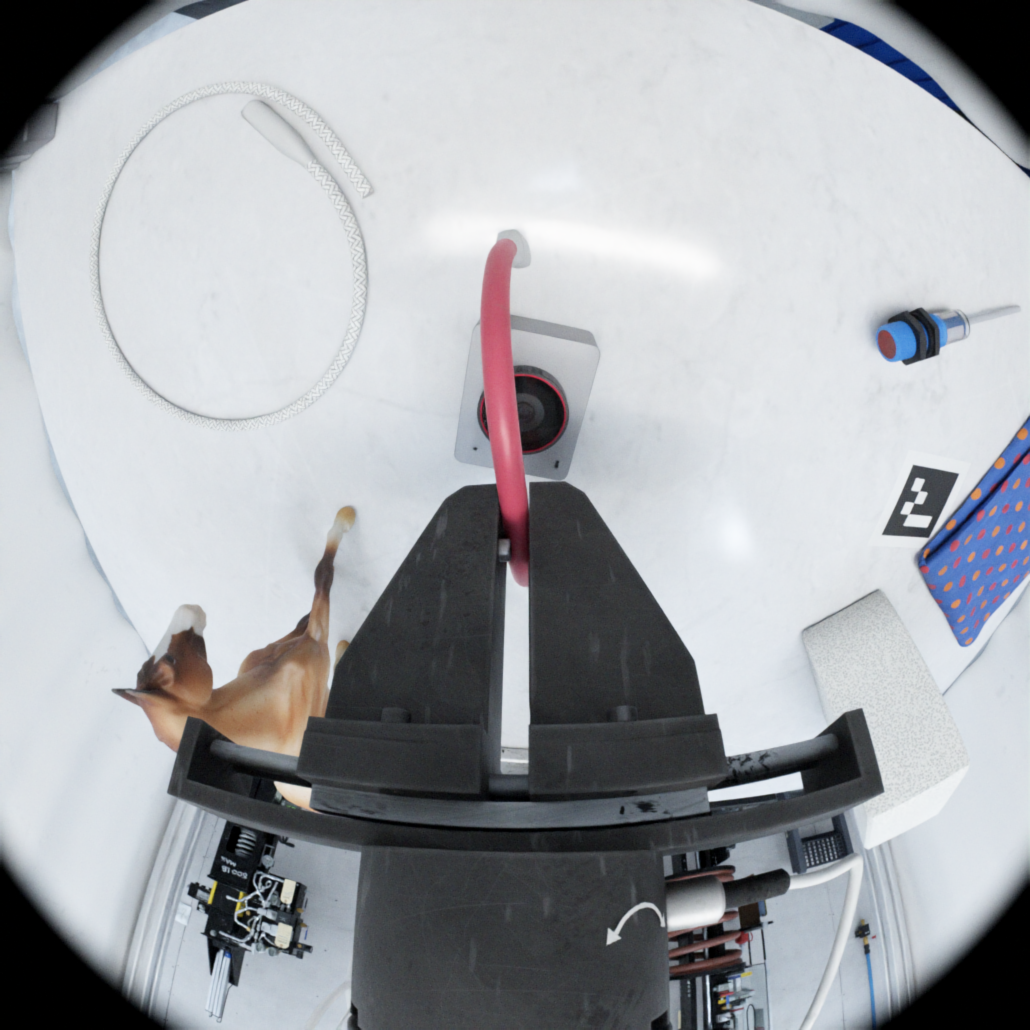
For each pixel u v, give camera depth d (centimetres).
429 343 19.4
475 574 11.0
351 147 14.4
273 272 17.4
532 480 23.1
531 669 9.2
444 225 16.5
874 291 16.1
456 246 17.0
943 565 23.1
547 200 15.8
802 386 19.3
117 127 11.5
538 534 11.8
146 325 18.4
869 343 17.6
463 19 11.0
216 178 14.5
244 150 13.9
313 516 25.0
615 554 11.2
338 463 23.0
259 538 26.2
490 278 11.4
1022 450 18.6
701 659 30.6
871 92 10.4
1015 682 25.6
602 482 23.0
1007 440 19.1
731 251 16.3
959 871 22.4
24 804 15.3
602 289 17.8
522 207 16.0
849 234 14.9
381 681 9.1
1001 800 21.8
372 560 26.6
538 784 6.9
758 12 9.4
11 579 19.1
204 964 113.9
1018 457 19.0
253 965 125.0
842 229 14.8
